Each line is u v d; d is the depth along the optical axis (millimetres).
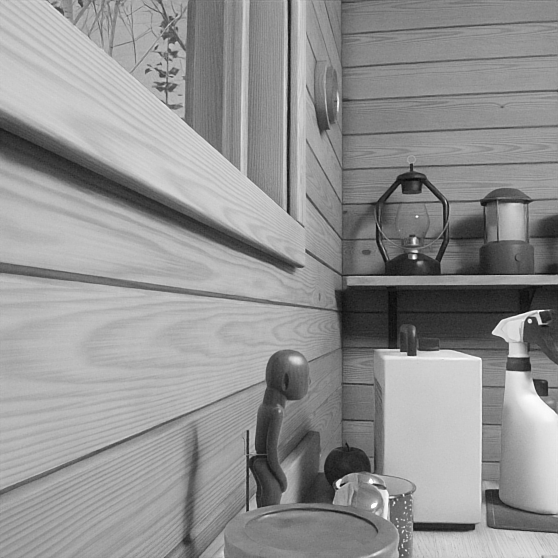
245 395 628
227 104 831
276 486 434
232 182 525
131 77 329
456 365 726
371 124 1599
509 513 785
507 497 811
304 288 998
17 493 257
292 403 887
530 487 783
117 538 344
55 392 285
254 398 665
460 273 1533
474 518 714
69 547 293
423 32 1584
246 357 633
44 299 277
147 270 391
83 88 279
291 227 796
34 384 268
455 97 1558
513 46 1534
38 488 271
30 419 265
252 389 664
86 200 315
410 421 728
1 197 246
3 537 243
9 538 247
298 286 942
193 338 475
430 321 1542
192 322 473
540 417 789
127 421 360
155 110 362
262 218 635
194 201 430
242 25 834
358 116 1607
